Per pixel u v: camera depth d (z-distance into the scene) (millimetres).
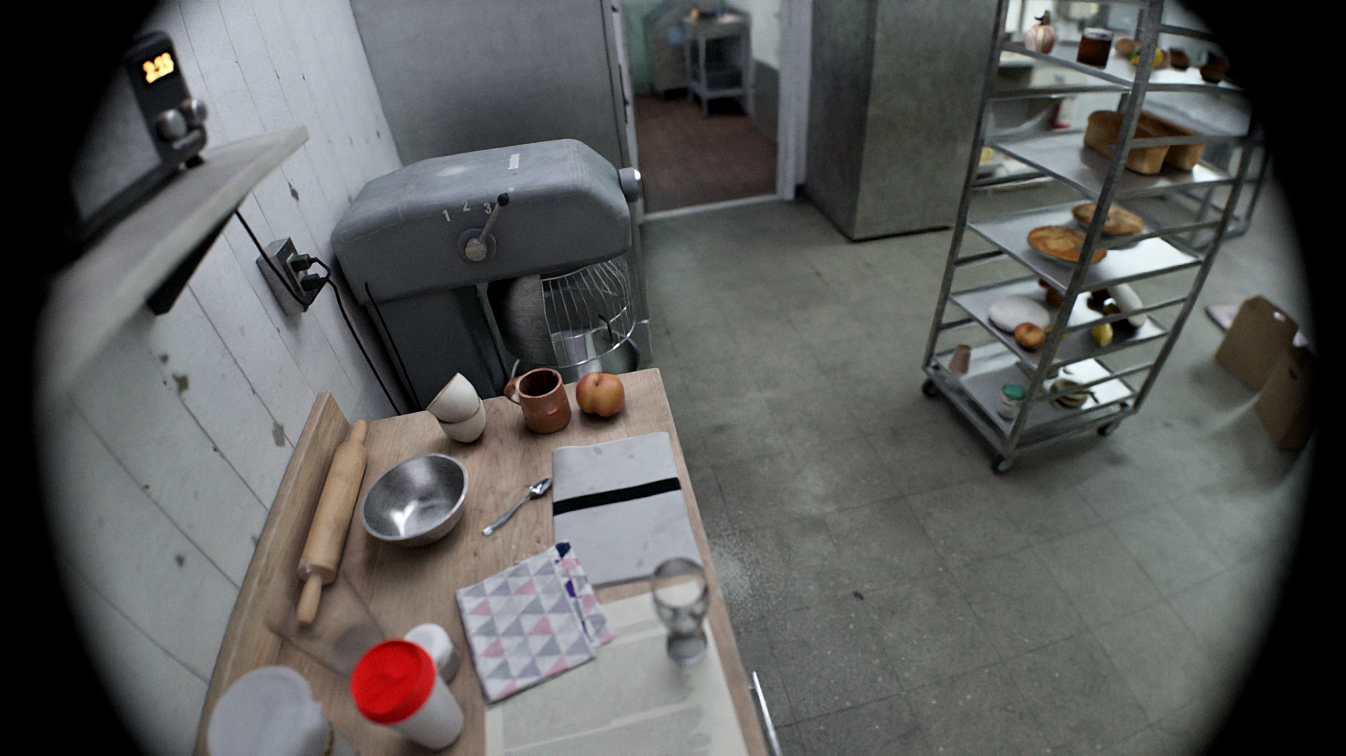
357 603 787
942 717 1374
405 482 915
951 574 1683
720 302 2962
